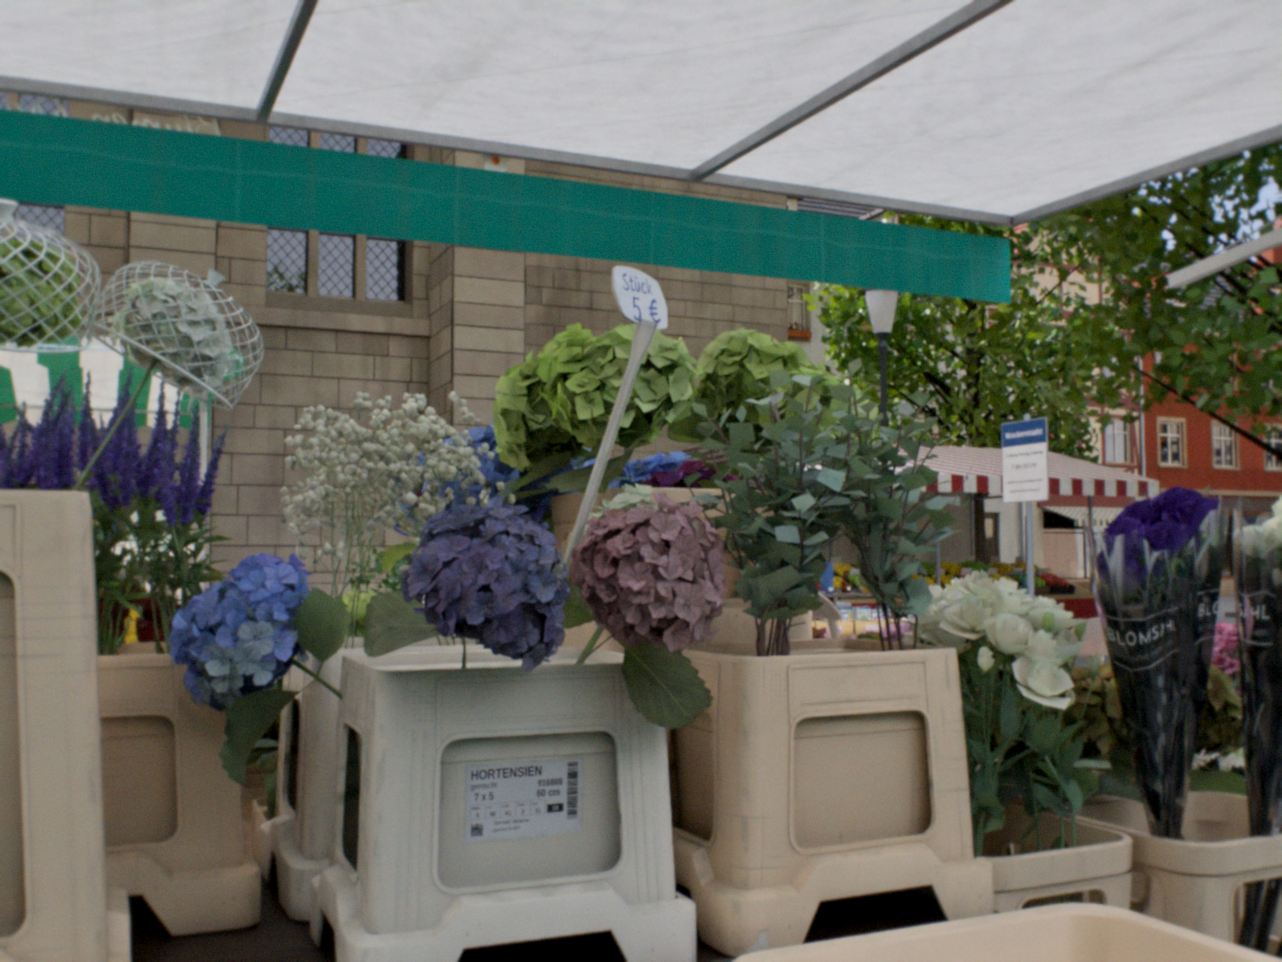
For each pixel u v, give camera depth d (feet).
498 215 11.892
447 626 2.981
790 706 3.689
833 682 3.768
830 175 12.856
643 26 8.976
